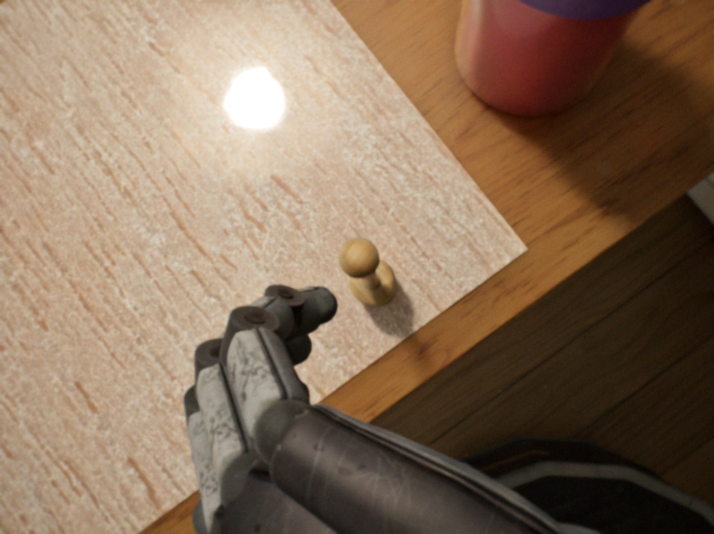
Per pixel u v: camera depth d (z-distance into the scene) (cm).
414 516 9.0
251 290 28.2
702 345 96.9
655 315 98.3
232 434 12.0
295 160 28.8
